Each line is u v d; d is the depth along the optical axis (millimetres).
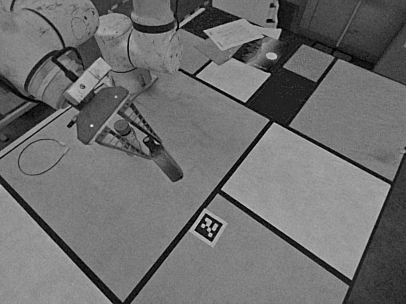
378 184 901
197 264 766
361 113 1076
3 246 799
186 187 901
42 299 721
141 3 801
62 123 1062
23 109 2035
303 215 844
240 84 1176
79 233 819
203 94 1144
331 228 820
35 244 802
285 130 1032
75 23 491
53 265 769
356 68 1227
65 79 428
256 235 810
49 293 729
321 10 2484
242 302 713
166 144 1001
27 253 788
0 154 986
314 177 918
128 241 804
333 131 1027
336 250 784
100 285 739
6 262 774
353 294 1465
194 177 922
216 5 1768
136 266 765
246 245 794
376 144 991
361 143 995
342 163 948
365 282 1497
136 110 529
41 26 433
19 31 404
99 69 414
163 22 842
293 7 2623
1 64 401
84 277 750
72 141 1012
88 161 962
